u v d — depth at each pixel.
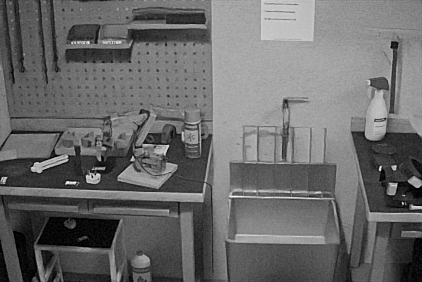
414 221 2.301
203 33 2.709
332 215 2.892
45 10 2.723
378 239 2.404
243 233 3.102
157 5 2.668
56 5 2.694
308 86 2.796
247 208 3.046
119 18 2.704
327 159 2.945
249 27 2.699
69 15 2.711
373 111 2.720
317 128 2.880
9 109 2.929
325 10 2.641
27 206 2.592
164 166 2.627
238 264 2.727
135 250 3.246
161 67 2.790
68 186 2.535
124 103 2.893
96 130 2.914
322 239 3.062
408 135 2.816
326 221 3.039
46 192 2.535
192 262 2.695
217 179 3.031
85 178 2.588
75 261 3.308
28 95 2.908
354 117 2.838
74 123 2.935
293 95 2.820
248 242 2.667
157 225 3.169
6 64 2.830
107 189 2.513
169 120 2.901
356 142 2.764
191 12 2.590
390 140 2.776
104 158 2.532
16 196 2.615
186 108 2.661
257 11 2.665
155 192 2.500
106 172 2.628
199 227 3.066
